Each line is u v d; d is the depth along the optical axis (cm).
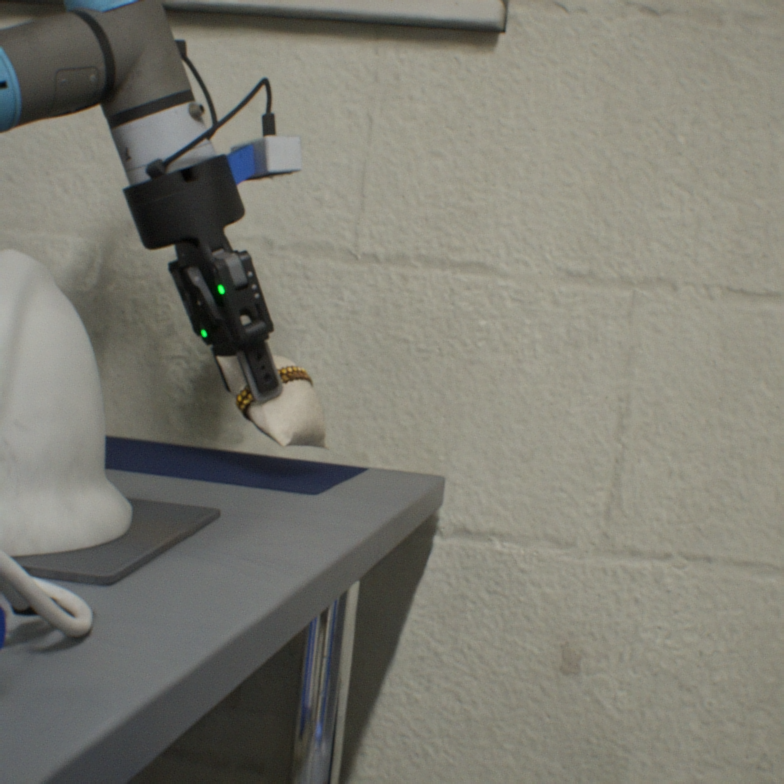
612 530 116.3
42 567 58.5
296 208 119.6
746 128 113.5
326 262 119.4
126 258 122.2
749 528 114.5
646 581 116.0
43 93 88.4
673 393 115.2
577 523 116.7
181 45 97.8
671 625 115.8
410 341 118.5
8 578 43.4
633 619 116.3
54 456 63.5
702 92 114.0
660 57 114.4
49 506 62.8
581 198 115.8
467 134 117.1
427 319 118.2
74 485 65.2
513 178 116.7
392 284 118.6
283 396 98.4
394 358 118.7
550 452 116.9
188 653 48.6
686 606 115.5
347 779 120.5
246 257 93.1
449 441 118.2
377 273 118.7
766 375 113.9
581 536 116.7
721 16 113.5
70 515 63.6
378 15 115.2
